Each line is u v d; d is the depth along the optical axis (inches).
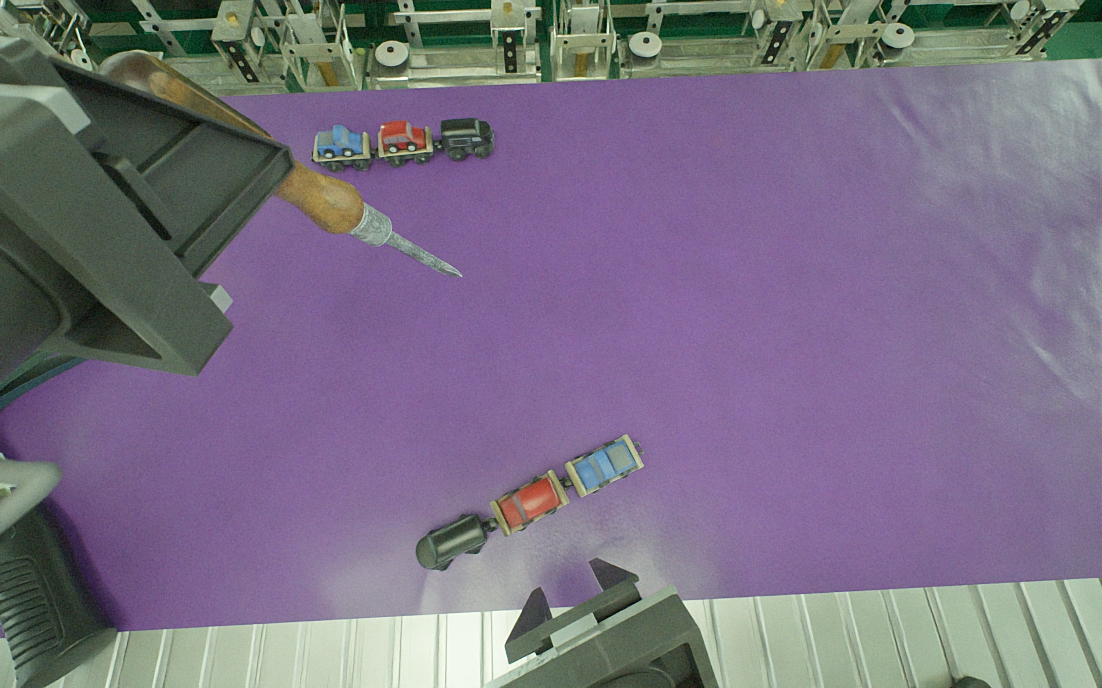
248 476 18.70
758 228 22.66
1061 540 17.64
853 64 34.88
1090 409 19.40
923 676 16.17
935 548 17.57
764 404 19.58
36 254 4.58
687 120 25.12
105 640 16.26
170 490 18.53
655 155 24.29
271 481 18.62
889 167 23.90
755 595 17.06
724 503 18.20
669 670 10.01
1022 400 19.55
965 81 25.97
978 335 20.60
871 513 18.03
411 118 25.31
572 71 34.57
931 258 22.00
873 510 18.07
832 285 21.53
